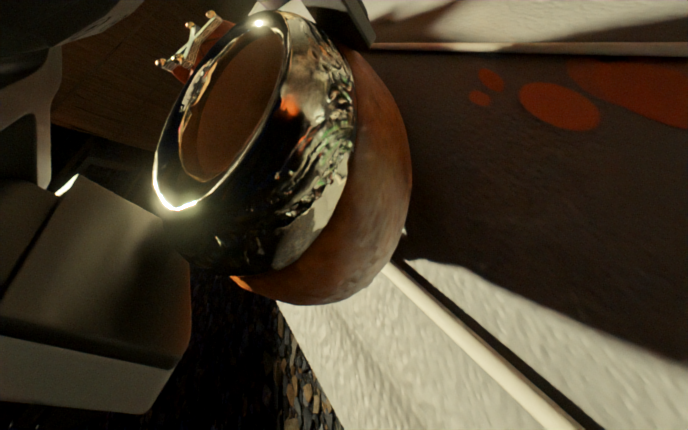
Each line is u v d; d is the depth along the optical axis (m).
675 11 0.076
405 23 0.151
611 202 0.061
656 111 0.065
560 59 0.087
